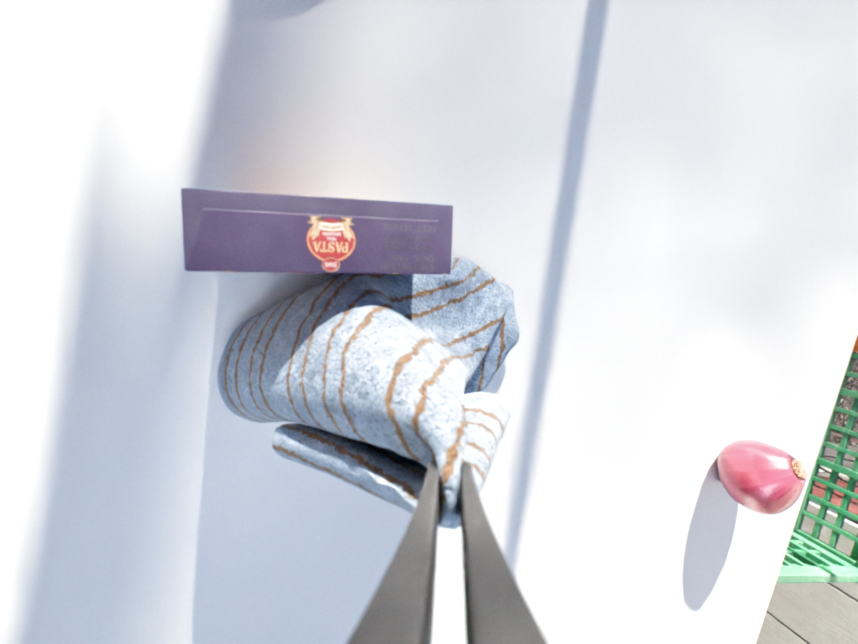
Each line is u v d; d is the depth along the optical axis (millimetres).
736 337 486
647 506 480
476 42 349
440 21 338
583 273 411
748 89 442
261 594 357
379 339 198
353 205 211
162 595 333
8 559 298
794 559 1032
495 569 91
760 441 523
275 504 351
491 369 370
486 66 354
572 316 414
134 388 308
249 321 298
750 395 507
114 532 317
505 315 371
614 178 407
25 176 272
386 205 216
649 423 464
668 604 513
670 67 409
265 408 249
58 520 304
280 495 351
